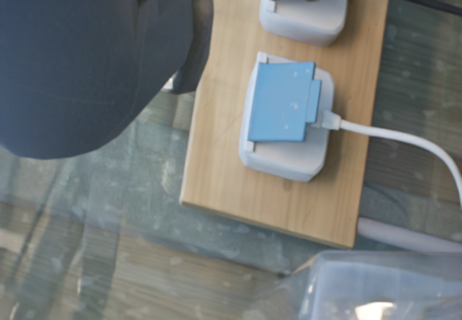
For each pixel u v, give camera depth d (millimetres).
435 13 1623
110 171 1533
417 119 1606
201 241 1536
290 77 1271
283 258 1543
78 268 1543
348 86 1373
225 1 1369
